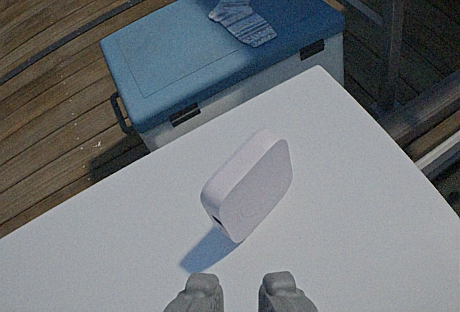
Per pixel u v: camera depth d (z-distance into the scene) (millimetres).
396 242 346
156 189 446
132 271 395
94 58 1663
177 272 384
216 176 327
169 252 398
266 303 181
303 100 469
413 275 323
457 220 338
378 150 407
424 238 339
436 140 1053
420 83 1177
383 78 1049
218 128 475
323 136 434
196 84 844
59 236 441
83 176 1299
